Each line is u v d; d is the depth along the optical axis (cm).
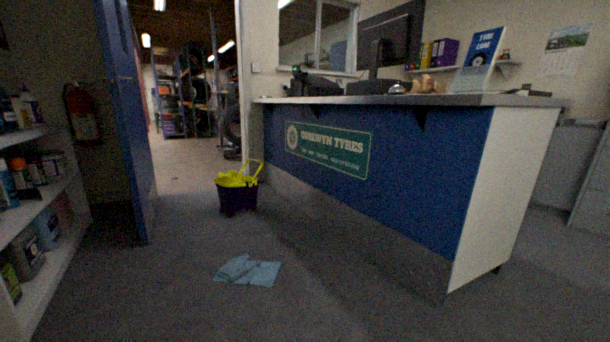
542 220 211.9
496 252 128.4
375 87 140.6
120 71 142.8
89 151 214.1
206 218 203.6
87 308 113.6
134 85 186.8
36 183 145.3
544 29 241.0
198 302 118.2
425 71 329.2
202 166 367.2
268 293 124.6
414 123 114.6
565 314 115.4
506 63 258.1
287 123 225.8
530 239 180.8
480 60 90.4
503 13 266.5
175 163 381.8
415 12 126.6
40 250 127.4
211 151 479.9
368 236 151.4
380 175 136.8
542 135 113.7
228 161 401.4
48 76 189.3
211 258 151.6
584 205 191.1
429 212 113.9
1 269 97.5
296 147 216.9
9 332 88.9
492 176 101.9
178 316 110.3
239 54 261.3
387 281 134.8
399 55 137.5
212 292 124.6
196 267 143.1
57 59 189.0
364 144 144.3
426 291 120.6
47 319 107.5
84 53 195.1
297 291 126.3
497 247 127.0
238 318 109.9
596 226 187.1
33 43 180.9
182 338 100.1
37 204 121.6
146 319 108.5
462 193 100.1
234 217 206.3
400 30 133.8
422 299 122.7
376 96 117.1
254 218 205.2
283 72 274.8
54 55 187.6
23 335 91.3
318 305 117.8
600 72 214.6
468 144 95.7
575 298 125.3
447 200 105.8
